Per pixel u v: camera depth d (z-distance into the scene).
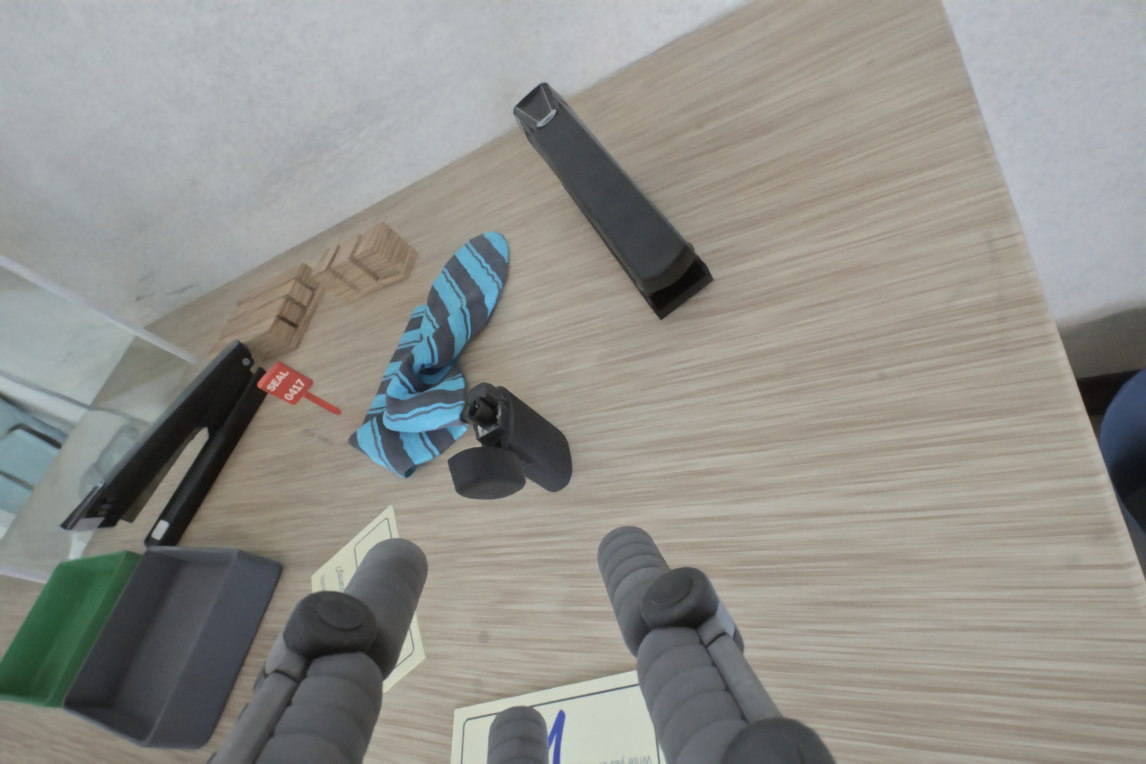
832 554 0.195
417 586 0.129
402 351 0.416
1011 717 0.151
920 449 0.196
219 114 0.563
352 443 0.376
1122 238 0.558
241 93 0.540
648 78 0.429
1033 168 0.506
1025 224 0.558
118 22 0.495
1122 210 0.531
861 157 0.277
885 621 0.177
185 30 0.493
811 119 0.310
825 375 0.229
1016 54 0.430
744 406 0.242
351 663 0.095
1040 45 0.422
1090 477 0.168
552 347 0.331
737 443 0.235
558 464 0.265
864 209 0.260
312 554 0.356
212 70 0.523
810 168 0.292
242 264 0.762
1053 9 0.402
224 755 0.074
